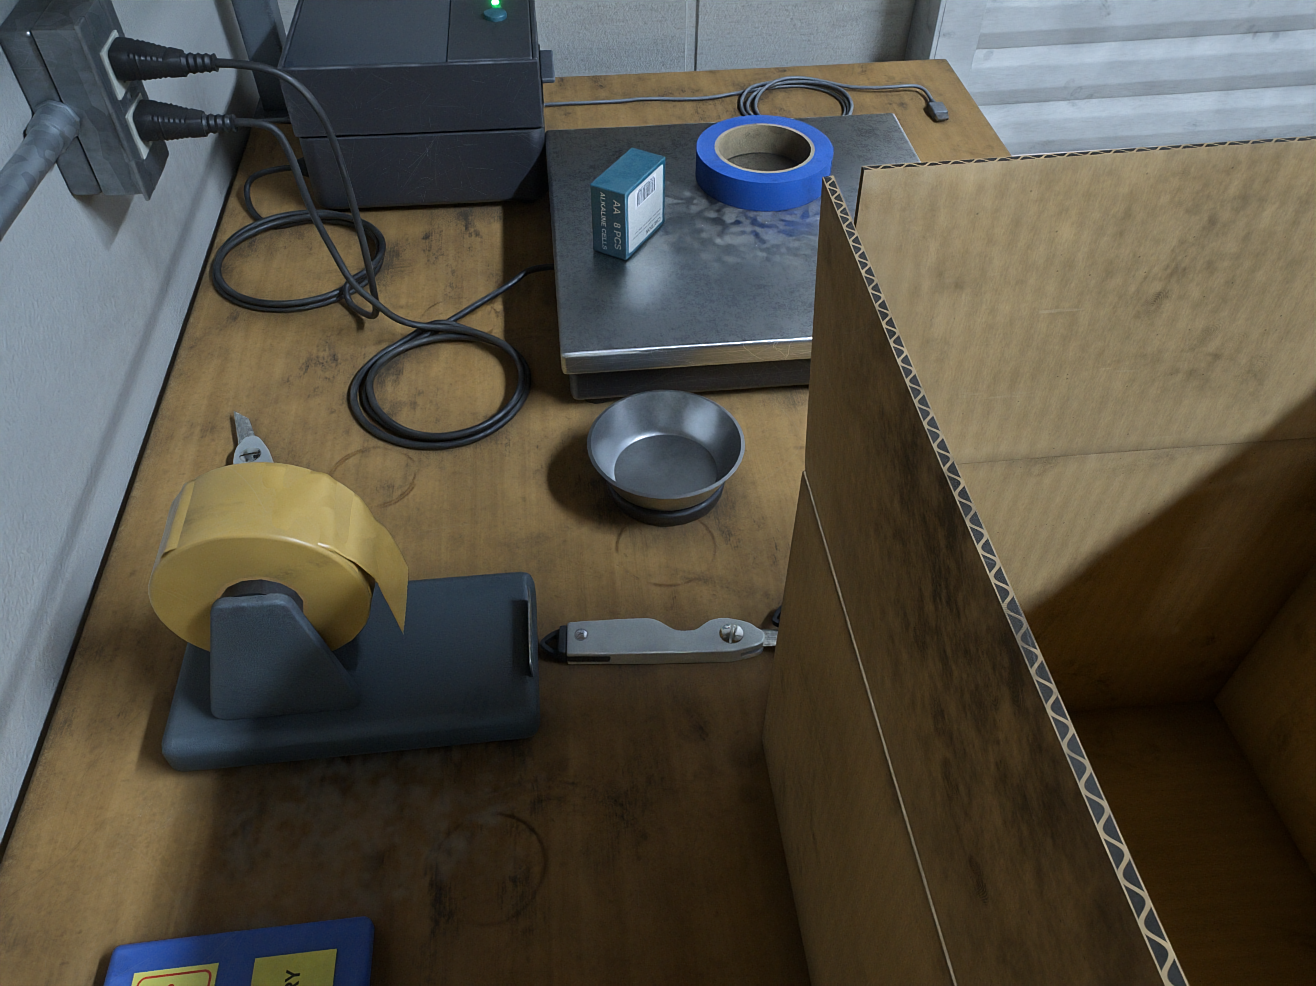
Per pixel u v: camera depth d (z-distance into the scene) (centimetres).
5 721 55.3
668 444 71.1
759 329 72.1
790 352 72.2
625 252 77.3
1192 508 45.5
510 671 56.3
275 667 51.2
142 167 66.8
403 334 81.5
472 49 86.0
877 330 27.0
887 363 26.4
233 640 49.3
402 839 52.8
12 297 59.1
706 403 70.3
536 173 92.1
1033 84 130.0
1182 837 52.7
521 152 90.4
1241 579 49.8
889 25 128.4
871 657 32.8
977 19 120.3
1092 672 54.6
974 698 22.7
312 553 47.4
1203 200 35.0
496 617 58.8
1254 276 37.2
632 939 49.4
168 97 85.7
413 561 65.5
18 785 56.1
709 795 54.5
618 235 76.5
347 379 77.7
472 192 92.7
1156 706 58.0
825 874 42.4
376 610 59.1
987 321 37.2
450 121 87.7
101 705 58.2
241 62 64.7
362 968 47.3
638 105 108.4
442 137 88.7
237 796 54.5
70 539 63.5
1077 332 38.0
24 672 57.4
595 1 122.6
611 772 55.4
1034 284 36.4
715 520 68.0
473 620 58.6
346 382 77.5
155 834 53.0
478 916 50.2
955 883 26.2
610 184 74.6
